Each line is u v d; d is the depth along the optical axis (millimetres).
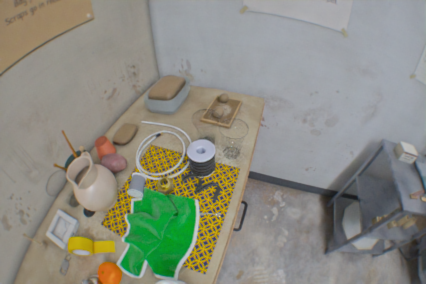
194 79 1011
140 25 742
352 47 597
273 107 984
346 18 519
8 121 291
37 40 304
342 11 506
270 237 1190
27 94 339
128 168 613
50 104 437
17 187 342
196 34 807
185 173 604
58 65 422
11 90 278
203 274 398
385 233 699
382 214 781
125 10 609
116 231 459
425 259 565
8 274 235
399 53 492
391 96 649
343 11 504
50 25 324
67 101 507
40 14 271
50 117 450
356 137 909
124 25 646
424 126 630
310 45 676
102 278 327
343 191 1130
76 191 408
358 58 617
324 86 788
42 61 356
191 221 493
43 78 381
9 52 228
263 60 810
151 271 394
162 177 592
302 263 1041
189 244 449
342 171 1137
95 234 444
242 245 1158
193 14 731
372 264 929
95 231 450
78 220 465
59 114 485
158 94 750
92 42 526
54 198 506
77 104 556
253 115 808
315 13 563
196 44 848
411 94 577
